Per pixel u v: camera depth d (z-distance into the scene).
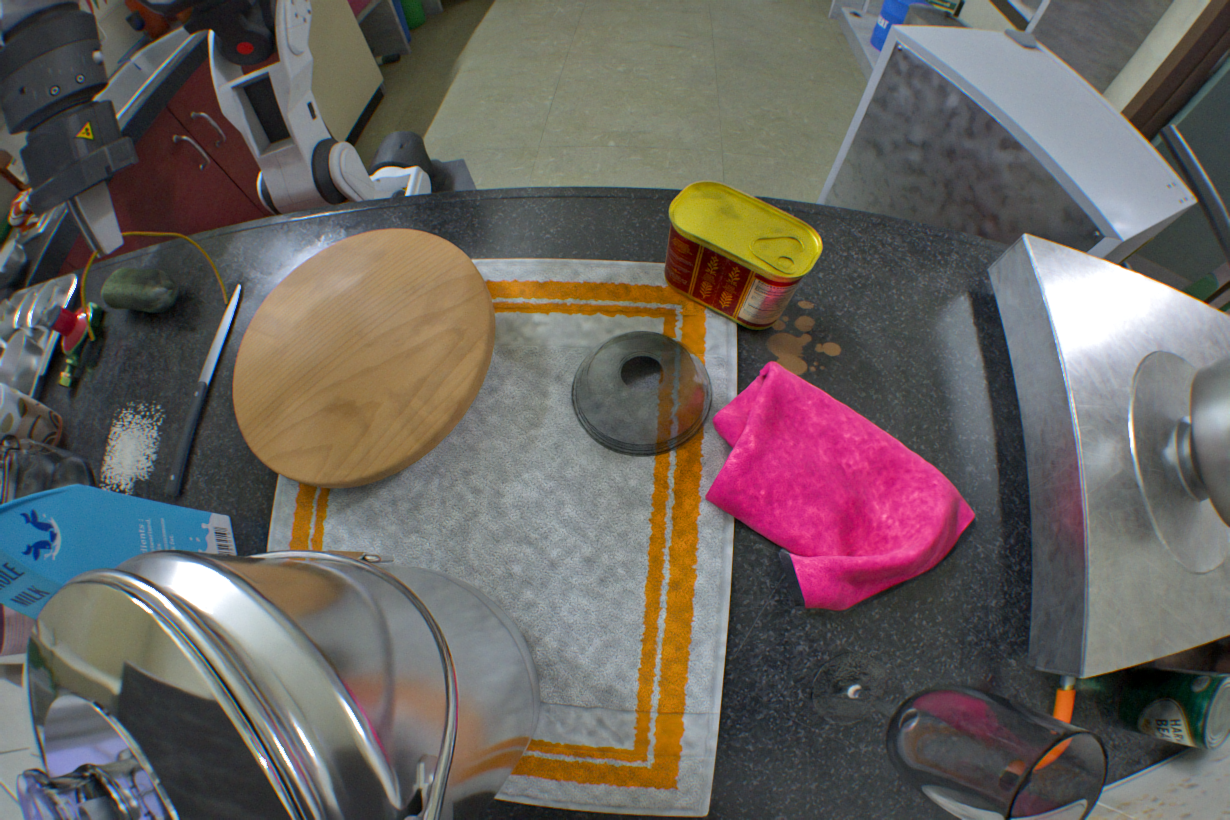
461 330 0.339
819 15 1.782
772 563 0.340
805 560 0.313
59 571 0.164
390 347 0.337
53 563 0.161
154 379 0.390
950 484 0.334
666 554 0.339
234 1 0.364
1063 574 0.274
